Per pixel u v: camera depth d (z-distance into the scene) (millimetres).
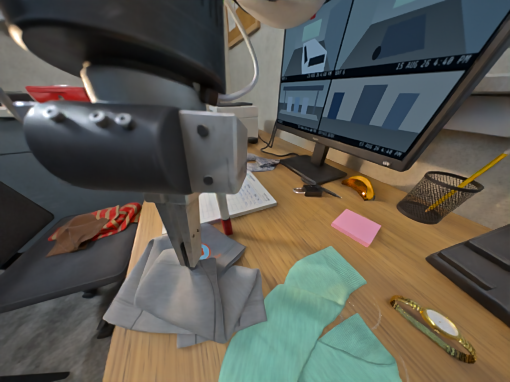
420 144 256
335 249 261
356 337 165
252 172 506
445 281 218
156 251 226
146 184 72
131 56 63
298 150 703
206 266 181
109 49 59
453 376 145
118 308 180
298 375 136
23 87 884
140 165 64
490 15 173
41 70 877
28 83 884
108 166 65
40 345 666
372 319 181
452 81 208
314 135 457
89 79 68
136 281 205
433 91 226
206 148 80
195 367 148
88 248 571
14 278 469
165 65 69
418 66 232
